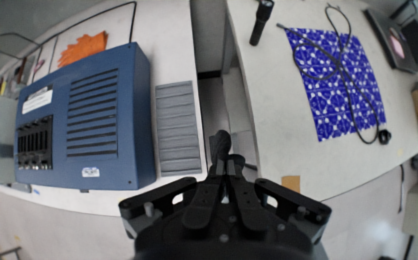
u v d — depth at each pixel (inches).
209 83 52.29
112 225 45.91
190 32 15.82
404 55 13.42
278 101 14.43
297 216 3.06
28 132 10.47
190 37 15.71
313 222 2.86
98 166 9.96
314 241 2.82
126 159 9.99
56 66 16.13
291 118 14.16
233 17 16.04
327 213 2.71
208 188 3.81
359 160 13.25
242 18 16.00
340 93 14.30
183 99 14.51
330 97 14.30
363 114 13.90
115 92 10.72
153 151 14.05
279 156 13.68
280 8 16.26
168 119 14.28
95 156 10.00
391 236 38.91
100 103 10.64
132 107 10.56
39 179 9.86
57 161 10.08
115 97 10.66
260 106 14.40
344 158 13.38
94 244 44.57
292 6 16.35
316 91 14.44
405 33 14.80
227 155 6.35
